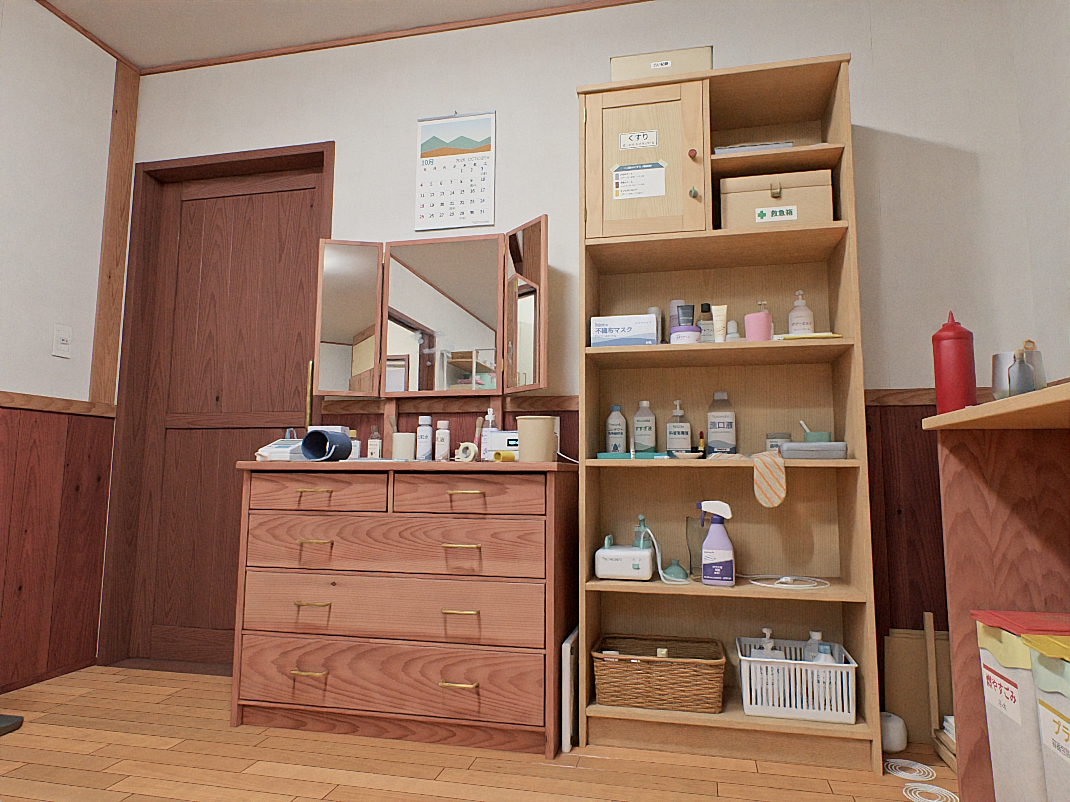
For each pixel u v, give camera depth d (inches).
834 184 77.78
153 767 65.80
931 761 68.31
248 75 106.70
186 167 107.27
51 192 95.62
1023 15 79.33
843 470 76.02
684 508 83.51
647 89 77.86
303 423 101.91
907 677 73.10
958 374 57.93
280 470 85.24
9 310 89.40
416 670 72.27
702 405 84.42
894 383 80.73
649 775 64.73
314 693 74.55
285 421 102.63
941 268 80.99
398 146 99.29
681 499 83.71
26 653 90.46
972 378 57.92
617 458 76.17
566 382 89.68
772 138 86.21
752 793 61.18
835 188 77.29
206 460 105.34
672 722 69.60
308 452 81.18
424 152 97.76
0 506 87.44
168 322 109.34
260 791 60.97
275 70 105.66
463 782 63.00
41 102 94.40
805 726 66.95
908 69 84.42
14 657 88.86
